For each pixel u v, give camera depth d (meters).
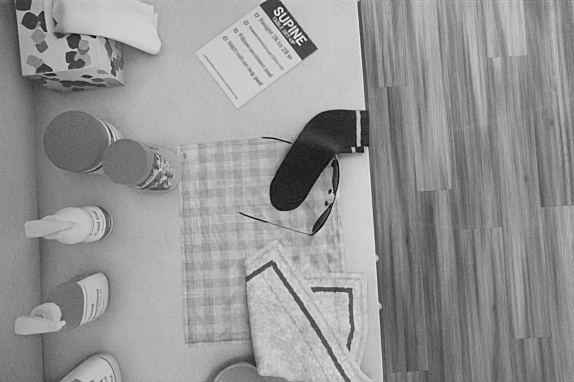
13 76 0.577
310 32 0.626
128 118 0.621
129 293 0.612
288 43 0.623
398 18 1.550
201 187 0.617
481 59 1.544
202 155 0.618
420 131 1.535
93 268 0.613
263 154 0.618
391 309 1.513
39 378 0.596
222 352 0.609
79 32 0.535
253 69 0.622
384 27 1.549
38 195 0.617
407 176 1.529
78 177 0.618
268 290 0.601
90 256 0.614
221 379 0.602
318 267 0.612
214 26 0.626
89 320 0.560
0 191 0.538
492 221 1.523
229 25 0.626
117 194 0.617
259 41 0.623
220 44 0.623
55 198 0.617
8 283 0.543
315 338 0.584
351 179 0.618
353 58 0.624
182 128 0.621
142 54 0.625
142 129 0.621
